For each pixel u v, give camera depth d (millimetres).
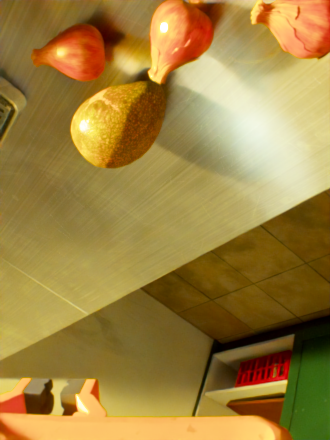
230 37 342
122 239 603
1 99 470
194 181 473
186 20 302
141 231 574
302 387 1842
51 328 953
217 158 438
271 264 1950
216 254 2030
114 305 2369
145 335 2406
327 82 342
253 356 2417
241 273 2075
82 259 681
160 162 468
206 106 397
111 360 2221
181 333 2559
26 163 547
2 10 389
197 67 371
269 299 2159
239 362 2532
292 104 367
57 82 433
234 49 348
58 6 369
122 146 368
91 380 200
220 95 384
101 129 361
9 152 542
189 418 152
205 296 2338
